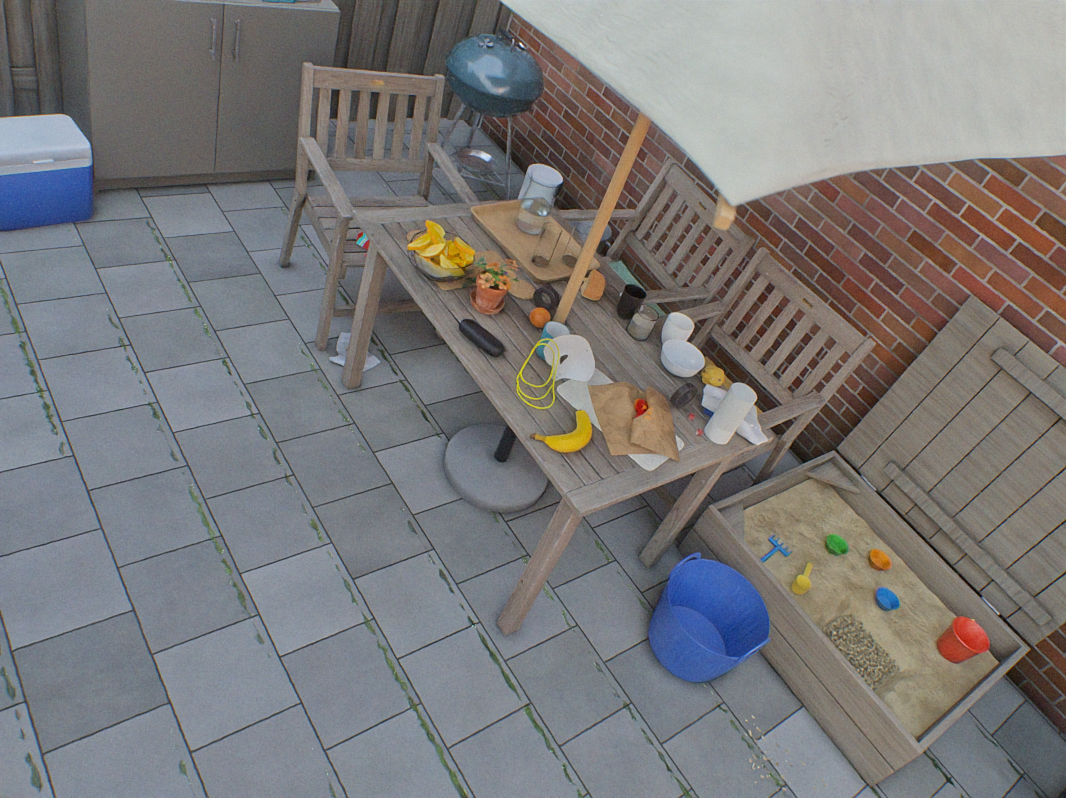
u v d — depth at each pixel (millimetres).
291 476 2764
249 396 2951
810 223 3409
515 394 2292
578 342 2358
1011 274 2840
